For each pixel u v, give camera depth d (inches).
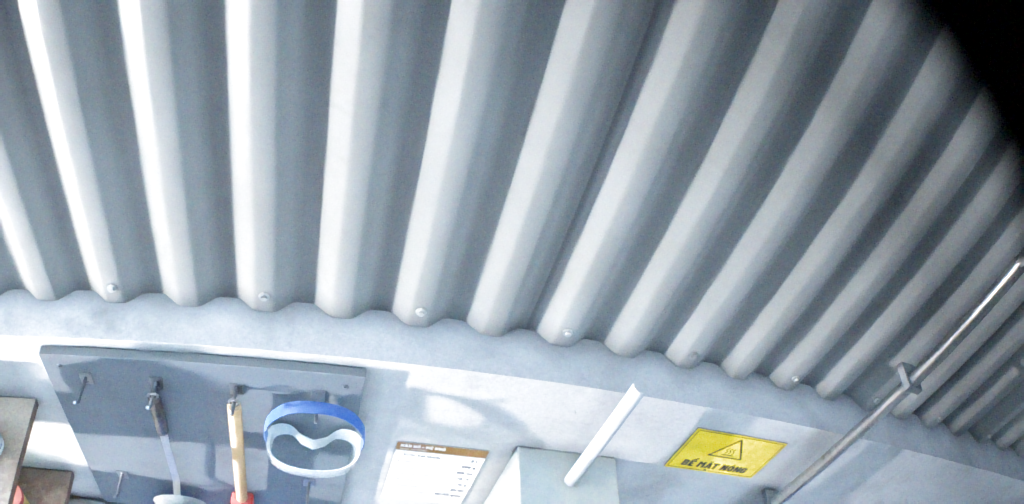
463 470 56.16
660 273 37.99
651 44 25.20
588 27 24.56
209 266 43.46
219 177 37.07
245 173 35.85
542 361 45.05
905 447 43.74
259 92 30.63
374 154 33.60
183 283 44.09
